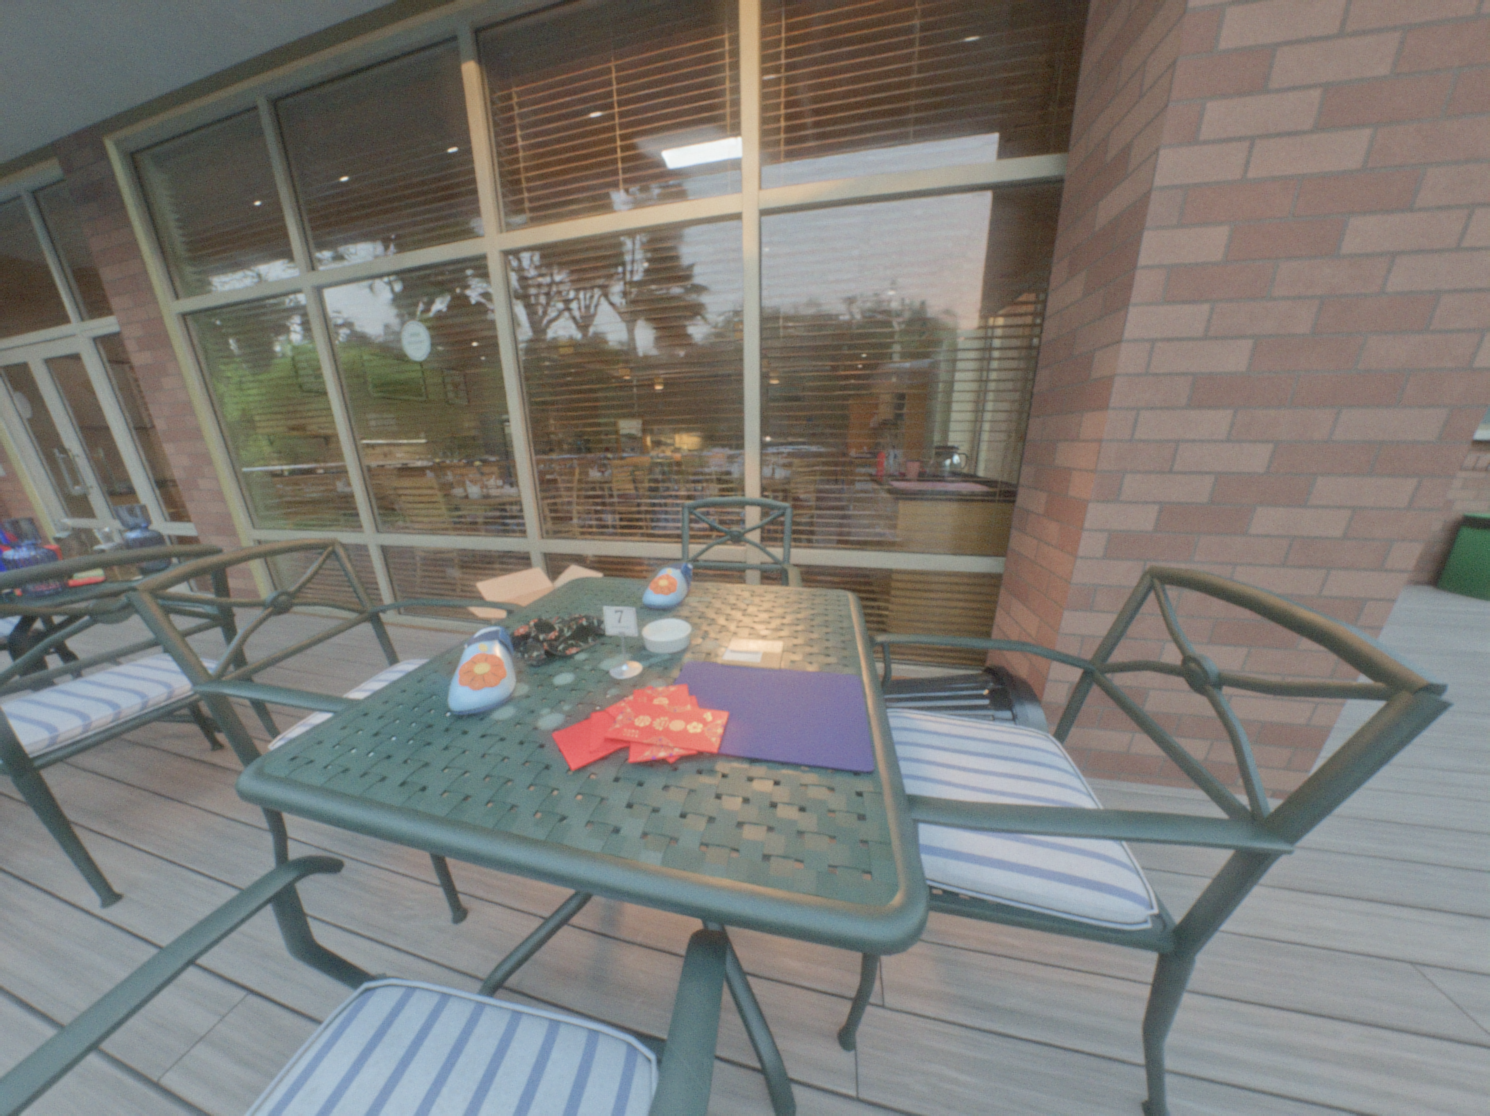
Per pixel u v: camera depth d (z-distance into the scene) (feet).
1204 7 2.628
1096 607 3.939
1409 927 2.892
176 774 4.640
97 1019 1.058
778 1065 2.231
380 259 6.534
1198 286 3.077
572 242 5.894
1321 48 2.556
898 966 2.864
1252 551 3.500
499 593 6.322
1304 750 3.863
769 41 4.996
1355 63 2.539
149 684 3.810
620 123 5.636
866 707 2.125
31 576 2.793
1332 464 3.192
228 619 4.043
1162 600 2.461
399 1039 1.459
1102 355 3.549
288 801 1.565
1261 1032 2.408
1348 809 3.892
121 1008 1.087
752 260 5.377
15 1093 0.916
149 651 7.686
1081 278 3.869
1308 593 3.487
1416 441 3.023
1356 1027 2.396
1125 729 4.213
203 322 8.364
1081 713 4.271
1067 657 2.929
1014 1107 2.181
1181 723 4.064
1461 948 2.744
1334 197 2.750
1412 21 2.426
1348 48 2.527
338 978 1.617
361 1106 1.291
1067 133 5.731
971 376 10.091
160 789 4.420
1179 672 2.206
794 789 1.622
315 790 1.607
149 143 6.942
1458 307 2.756
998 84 4.691
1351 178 2.702
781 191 5.073
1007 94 4.677
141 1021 2.537
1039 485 4.607
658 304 27.289
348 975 1.642
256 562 9.473
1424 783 4.140
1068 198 4.094
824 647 2.771
